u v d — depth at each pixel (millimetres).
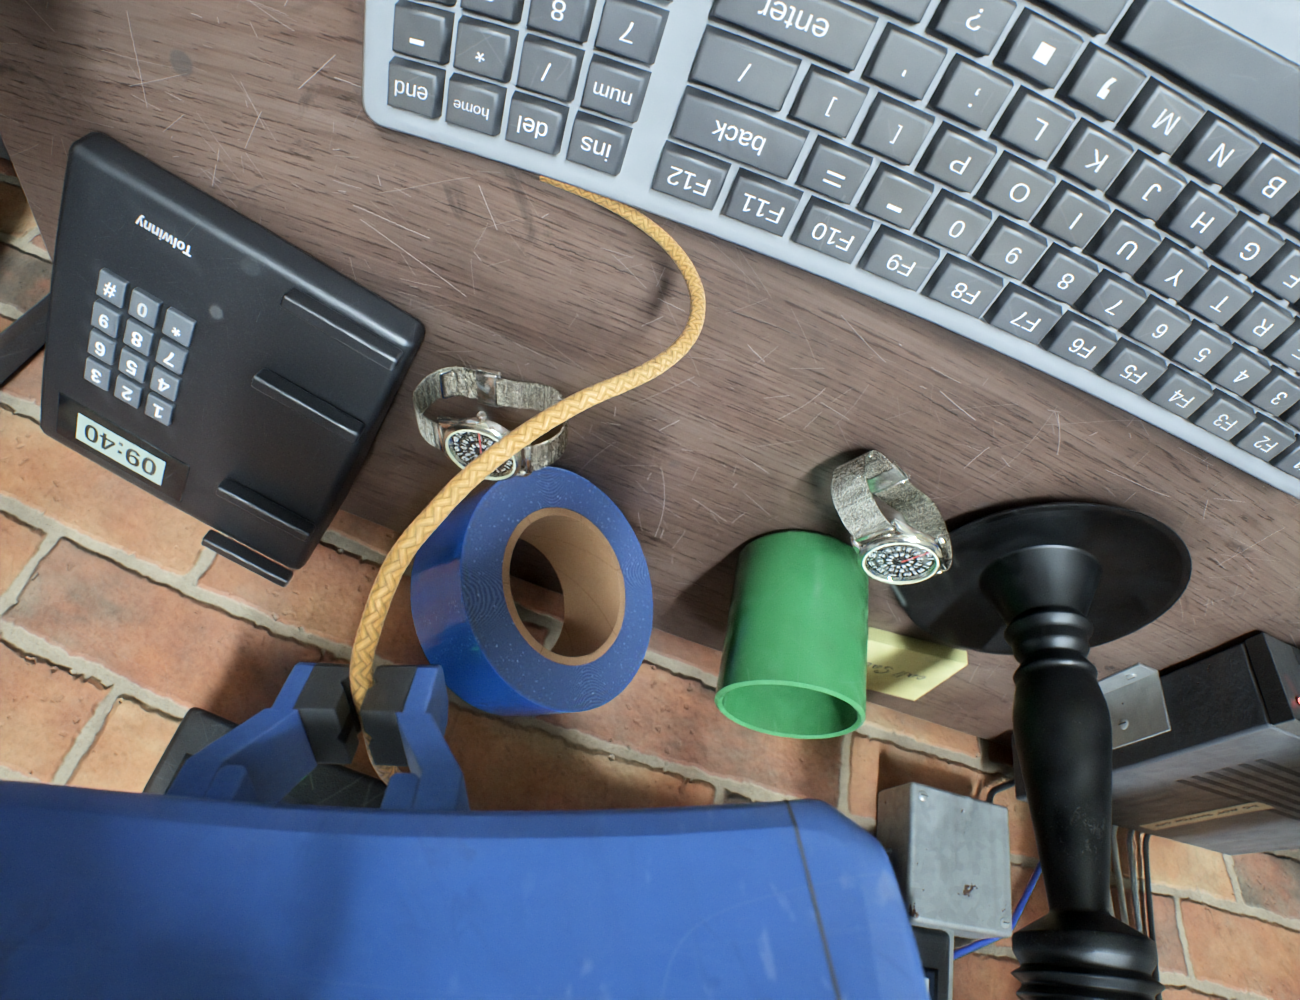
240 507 354
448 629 301
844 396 289
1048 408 265
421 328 307
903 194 191
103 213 263
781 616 332
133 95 240
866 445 308
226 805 98
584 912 86
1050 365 228
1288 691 313
